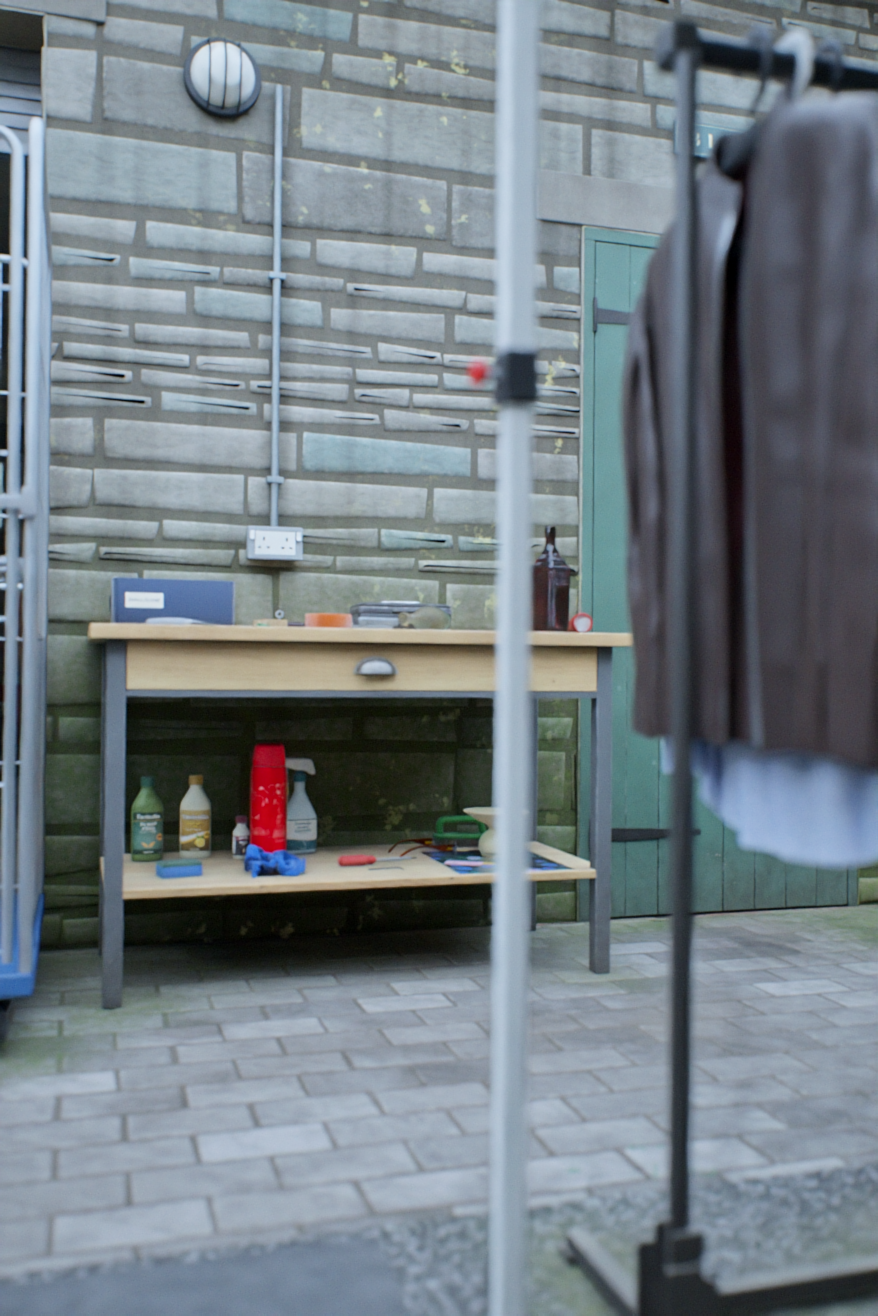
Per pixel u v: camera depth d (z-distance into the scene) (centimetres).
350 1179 172.6
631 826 355.5
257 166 324.5
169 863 274.5
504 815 118.2
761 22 370.9
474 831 341.2
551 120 350.7
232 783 321.7
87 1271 145.1
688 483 123.6
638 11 359.2
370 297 334.2
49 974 285.6
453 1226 157.7
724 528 131.4
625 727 355.0
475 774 341.4
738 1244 153.5
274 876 277.2
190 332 319.2
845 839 118.9
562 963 301.2
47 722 307.6
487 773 342.5
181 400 318.7
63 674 309.1
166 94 318.0
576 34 353.0
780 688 122.9
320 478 329.9
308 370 328.6
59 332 310.2
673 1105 123.2
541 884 347.8
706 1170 176.8
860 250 109.9
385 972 290.3
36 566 219.8
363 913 331.6
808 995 273.5
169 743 317.5
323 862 297.9
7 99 329.5
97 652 311.6
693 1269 121.0
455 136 341.5
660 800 358.3
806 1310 137.7
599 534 353.1
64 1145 183.7
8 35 319.1
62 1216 160.2
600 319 353.4
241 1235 154.7
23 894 218.1
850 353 108.4
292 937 326.5
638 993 273.9
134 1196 166.2
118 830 257.6
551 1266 147.4
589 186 352.5
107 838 257.0
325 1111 198.7
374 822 333.5
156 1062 222.8
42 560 287.2
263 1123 193.1
